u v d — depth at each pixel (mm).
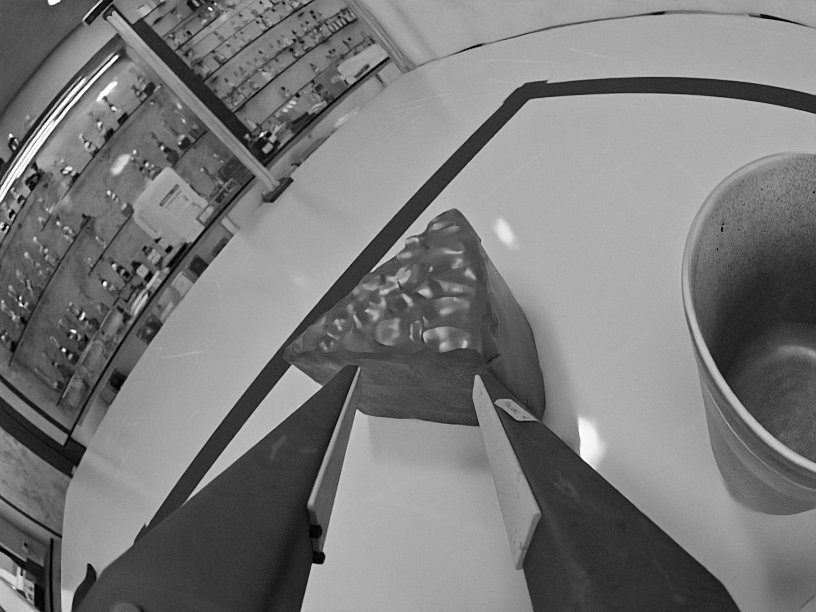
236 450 281
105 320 1132
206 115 600
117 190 1937
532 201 255
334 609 152
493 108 393
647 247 178
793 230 72
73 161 1691
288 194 665
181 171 2151
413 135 476
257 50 2152
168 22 1728
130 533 310
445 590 134
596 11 415
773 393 90
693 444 114
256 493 53
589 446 141
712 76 215
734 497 91
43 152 1528
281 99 2368
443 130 429
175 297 1522
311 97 1422
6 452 1476
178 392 432
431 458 182
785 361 92
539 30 1561
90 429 1112
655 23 326
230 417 315
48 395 1825
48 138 1520
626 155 226
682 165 191
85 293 1969
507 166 301
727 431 58
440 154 389
